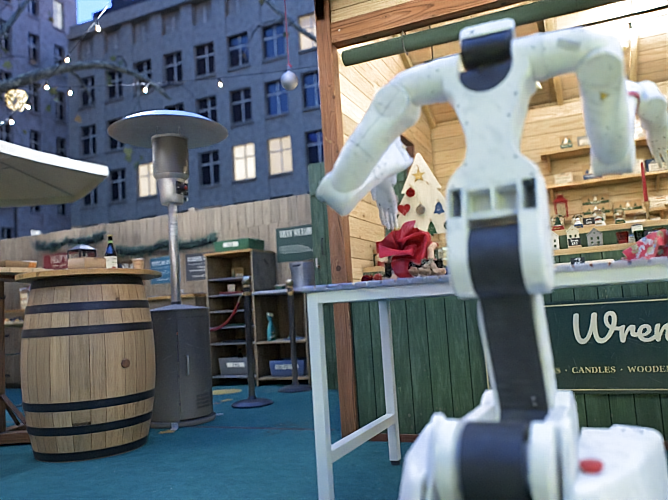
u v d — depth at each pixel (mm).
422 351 2923
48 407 2942
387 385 2551
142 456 2984
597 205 4670
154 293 6657
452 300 2878
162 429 3680
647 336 2522
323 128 3201
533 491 953
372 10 3149
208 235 6511
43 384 2953
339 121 3214
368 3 3161
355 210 3395
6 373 6834
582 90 1275
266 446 3028
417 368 2928
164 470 2679
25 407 3033
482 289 1226
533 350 1261
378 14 3114
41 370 2961
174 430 3610
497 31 1357
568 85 4834
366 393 3026
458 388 2841
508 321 1259
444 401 2864
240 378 6139
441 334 2890
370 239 3586
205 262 5852
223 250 5843
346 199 1468
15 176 6308
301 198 6074
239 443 3139
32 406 2983
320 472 1910
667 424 2484
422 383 2913
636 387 2527
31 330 3022
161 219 6787
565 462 979
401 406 2948
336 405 4164
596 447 1178
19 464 2982
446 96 1347
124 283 3183
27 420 3046
